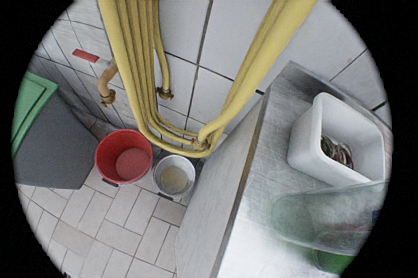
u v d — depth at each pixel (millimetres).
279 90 328
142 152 1071
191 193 1050
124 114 820
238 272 208
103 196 951
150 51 323
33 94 455
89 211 908
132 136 925
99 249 852
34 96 454
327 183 271
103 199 946
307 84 294
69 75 649
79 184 900
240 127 466
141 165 1043
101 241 869
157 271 871
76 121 677
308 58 264
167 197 855
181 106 558
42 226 817
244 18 248
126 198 972
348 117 250
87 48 449
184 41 329
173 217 985
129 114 796
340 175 225
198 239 394
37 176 551
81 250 829
